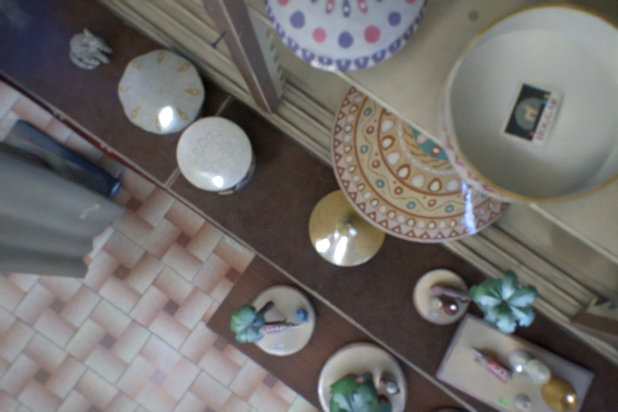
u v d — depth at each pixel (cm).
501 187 62.3
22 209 135.5
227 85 107.2
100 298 195.2
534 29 63.0
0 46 112.6
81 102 111.7
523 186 62.3
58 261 169.7
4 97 199.5
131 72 104.3
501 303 83.1
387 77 63.9
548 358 105.4
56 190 143.2
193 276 194.8
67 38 112.4
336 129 95.2
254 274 113.0
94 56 112.1
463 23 63.9
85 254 189.0
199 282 194.6
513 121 62.0
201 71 111.5
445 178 84.0
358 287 108.5
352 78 64.0
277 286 111.4
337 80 106.6
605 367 106.6
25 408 194.1
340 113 95.3
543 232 104.1
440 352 107.5
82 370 194.1
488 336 105.9
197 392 192.7
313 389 111.5
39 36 112.6
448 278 106.6
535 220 104.3
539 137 61.8
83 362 194.2
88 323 194.9
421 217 90.6
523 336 107.2
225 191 106.2
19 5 112.9
